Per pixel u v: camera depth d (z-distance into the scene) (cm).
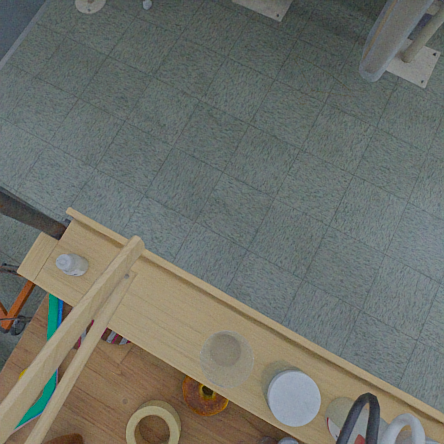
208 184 183.5
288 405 47.4
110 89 196.3
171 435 72.4
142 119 192.1
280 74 196.1
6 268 134.8
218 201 181.5
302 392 47.8
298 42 200.3
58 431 77.4
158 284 61.3
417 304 168.5
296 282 171.9
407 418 26.2
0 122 193.7
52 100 195.8
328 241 175.9
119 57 200.6
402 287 170.4
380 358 163.7
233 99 193.5
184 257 175.7
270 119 190.5
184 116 192.0
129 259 26.5
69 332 22.5
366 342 165.4
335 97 192.4
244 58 198.7
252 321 59.6
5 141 191.2
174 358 58.6
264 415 56.5
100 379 79.7
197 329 59.5
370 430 24.1
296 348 58.6
